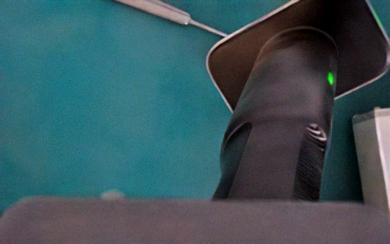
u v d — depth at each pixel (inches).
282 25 10.61
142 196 19.16
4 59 18.91
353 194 20.52
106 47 19.58
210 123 19.90
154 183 19.28
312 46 9.66
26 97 18.88
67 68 19.25
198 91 19.97
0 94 18.74
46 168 18.71
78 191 18.80
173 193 19.36
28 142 18.71
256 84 8.69
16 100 18.81
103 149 19.12
